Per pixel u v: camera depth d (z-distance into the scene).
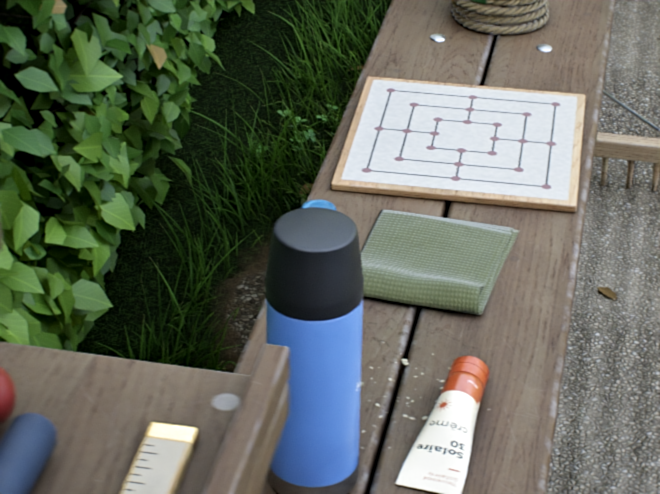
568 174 1.894
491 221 1.824
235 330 2.392
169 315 2.423
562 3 2.331
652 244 2.598
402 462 1.471
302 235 1.304
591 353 2.347
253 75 3.098
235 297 2.465
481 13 2.238
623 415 2.227
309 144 2.863
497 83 2.114
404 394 1.556
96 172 2.025
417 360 1.602
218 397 0.710
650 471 2.128
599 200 2.712
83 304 1.945
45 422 0.665
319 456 1.392
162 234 2.614
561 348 1.624
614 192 2.734
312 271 1.294
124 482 0.662
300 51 3.189
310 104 3.000
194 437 0.678
